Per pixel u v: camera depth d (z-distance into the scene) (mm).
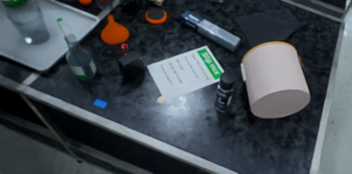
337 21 1731
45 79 1146
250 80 1135
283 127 1217
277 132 1197
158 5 1525
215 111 1202
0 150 1692
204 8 1579
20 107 1553
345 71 2621
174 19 1485
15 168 1650
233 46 1394
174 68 1295
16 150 1708
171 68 1292
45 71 1168
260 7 1675
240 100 1259
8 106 1544
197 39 1430
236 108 1230
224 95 1106
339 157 2079
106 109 1118
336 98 2408
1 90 1591
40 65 1176
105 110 1115
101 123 1080
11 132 1764
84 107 1106
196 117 1169
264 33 1533
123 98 1160
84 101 1121
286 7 1721
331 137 2169
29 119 1523
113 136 1552
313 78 1417
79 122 1563
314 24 1673
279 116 1238
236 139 1143
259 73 1107
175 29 1443
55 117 1555
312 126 1247
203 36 1450
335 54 1552
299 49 1523
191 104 1201
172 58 1327
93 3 1446
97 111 1106
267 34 1534
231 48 1411
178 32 1435
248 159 1102
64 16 1355
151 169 1484
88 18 1371
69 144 1484
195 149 1087
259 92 1071
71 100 1113
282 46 1168
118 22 1401
